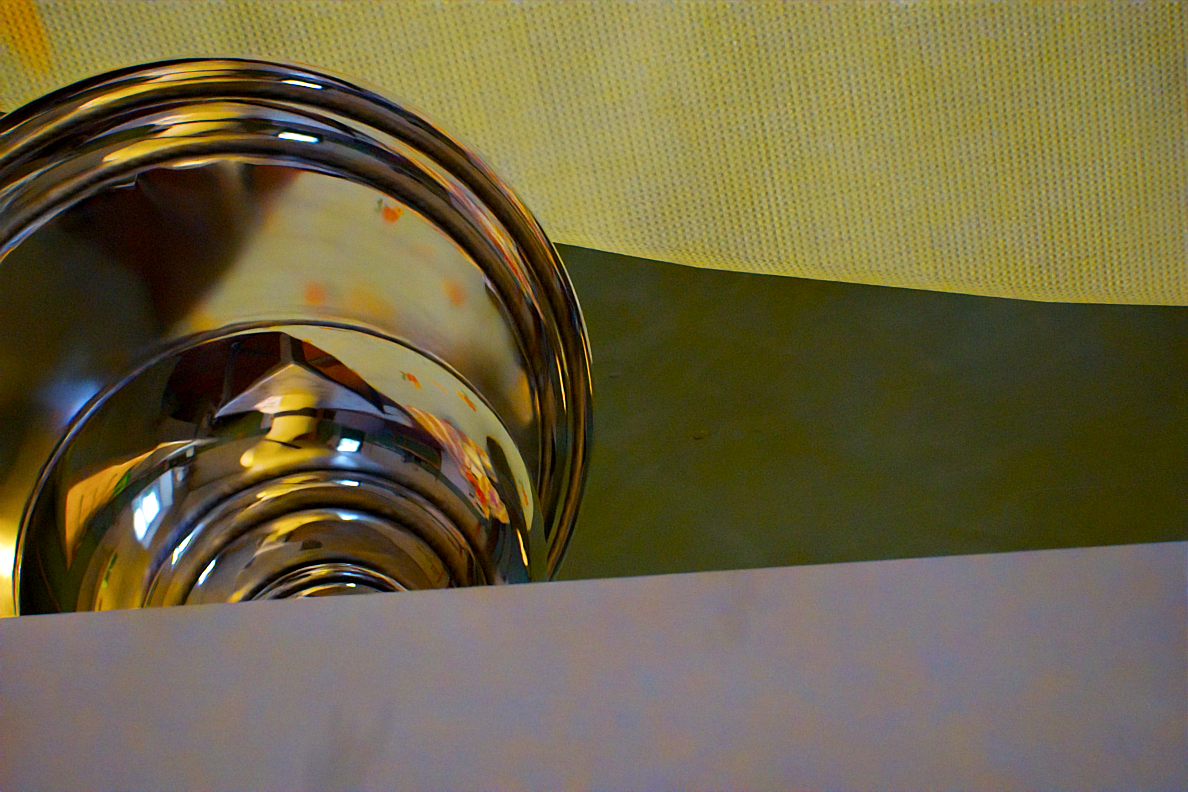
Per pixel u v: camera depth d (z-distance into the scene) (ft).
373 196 0.666
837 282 2.654
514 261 0.690
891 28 1.433
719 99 1.450
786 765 0.171
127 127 0.658
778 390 2.548
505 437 0.607
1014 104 1.465
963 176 1.489
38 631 0.211
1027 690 0.183
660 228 1.494
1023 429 2.445
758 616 0.203
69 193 0.654
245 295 0.609
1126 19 1.441
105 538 0.569
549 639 0.201
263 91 0.671
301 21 1.406
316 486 0.565
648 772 0.172
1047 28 1.440
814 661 0.192
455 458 0.582
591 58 1.431
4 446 0.619
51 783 0.177
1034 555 0.215
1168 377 2.462
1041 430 2.439
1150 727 0.174
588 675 0.192
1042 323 2.551
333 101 0.676
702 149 1.467
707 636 0.199
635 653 0.196
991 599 0.204
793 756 0.173
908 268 1.521
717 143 1.466
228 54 0.674
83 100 0.662
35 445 0.603
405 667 0.196
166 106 0.663
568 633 0.202
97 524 0.571
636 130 1.458
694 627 0.202
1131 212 1.511
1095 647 0.191
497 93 1.439
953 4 1.428
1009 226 1.510
